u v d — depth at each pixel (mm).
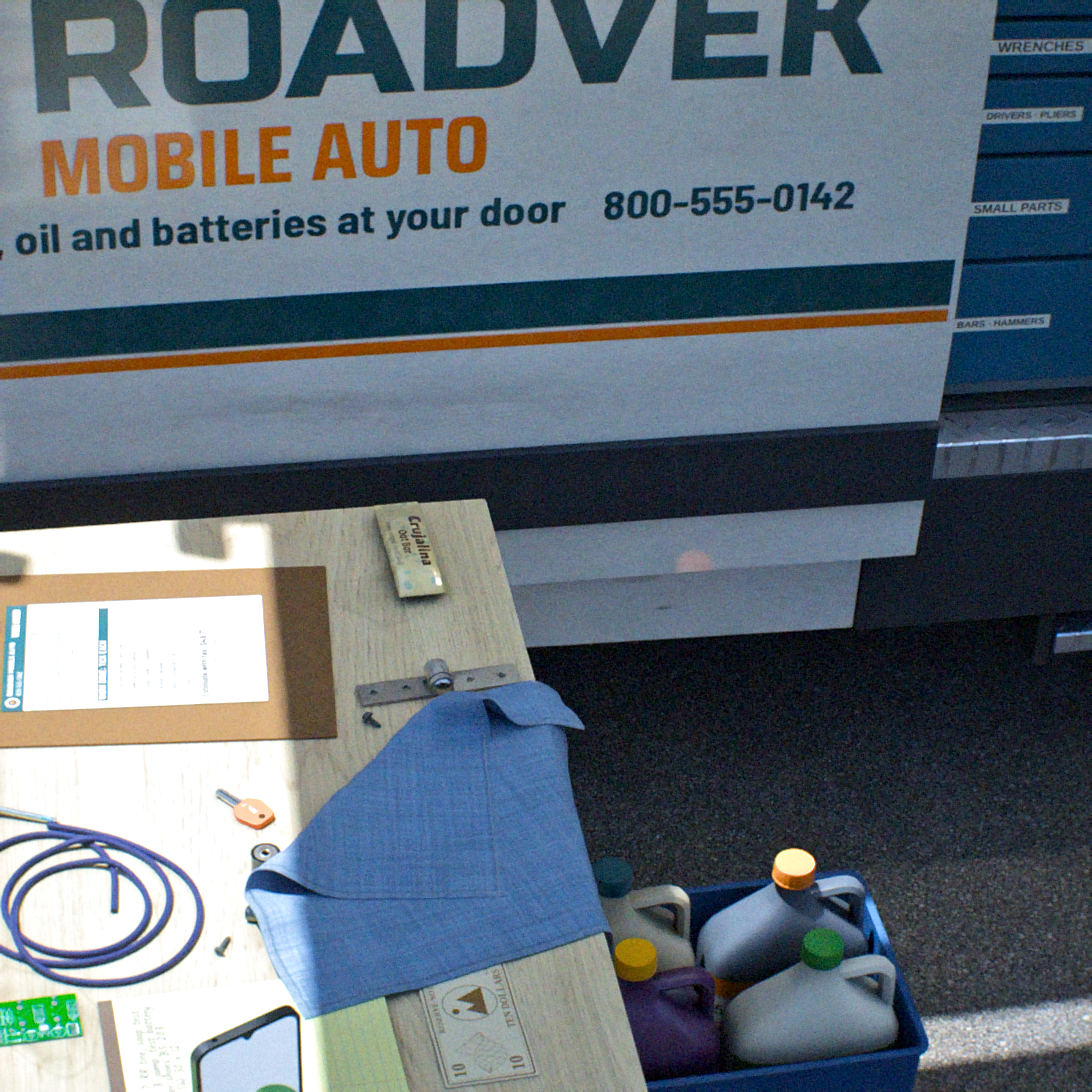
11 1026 1880
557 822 2079
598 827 3346
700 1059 2784
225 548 2353
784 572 3037
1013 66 2768
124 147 2490
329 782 2111
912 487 2885
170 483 2718
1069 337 2990
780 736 3500
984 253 2903
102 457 2697
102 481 2704
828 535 2930
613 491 2820
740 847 3325
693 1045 2775
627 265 2664
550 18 2487
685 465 2816
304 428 2717
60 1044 1871
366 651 2245
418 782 2109
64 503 2710
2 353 2599
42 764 2113
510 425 2759
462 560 2352
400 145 2540
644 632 3054
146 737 2141
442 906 2001
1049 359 3004
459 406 2733
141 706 2171
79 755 2124
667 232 2649
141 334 2614
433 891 2012
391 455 2758
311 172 2541
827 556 2949
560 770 2132
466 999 1924
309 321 2639
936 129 2629
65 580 2302
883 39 2558
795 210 2658
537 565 2886
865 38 2554
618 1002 1929
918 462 2866
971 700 3572
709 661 3621
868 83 2585
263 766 2123
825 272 2708
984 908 3248
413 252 2613
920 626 3699
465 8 2465
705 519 2885
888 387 2811
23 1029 1879
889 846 3334
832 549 2944
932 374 2810
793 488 2858
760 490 2852
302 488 2750
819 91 2581
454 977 1939
